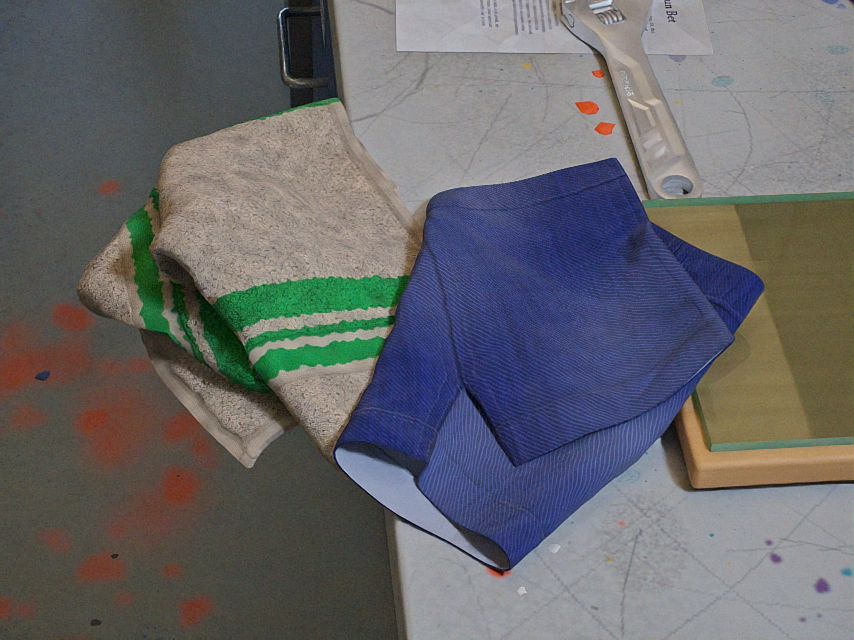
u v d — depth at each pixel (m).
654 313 0.875
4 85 2.522
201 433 2.075
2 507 1.989
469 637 0.768
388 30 1.076
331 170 0.967
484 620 0.774
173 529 1.974
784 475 0.822
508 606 0.780
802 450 0.821
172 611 1.897
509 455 0.833
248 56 2.587
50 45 2.591
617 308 0.890
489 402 0.843
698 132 1.016
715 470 0.815
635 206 0.929
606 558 0.800
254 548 1.959
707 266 0.876
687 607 0.782
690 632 0.773
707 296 0.863
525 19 1.087
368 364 0.852
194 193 0.889
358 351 0.854
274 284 0.852
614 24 1.064
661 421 0.830
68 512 1.987
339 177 0.964
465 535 0.804
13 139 2.439
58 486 2.012
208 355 0.859
